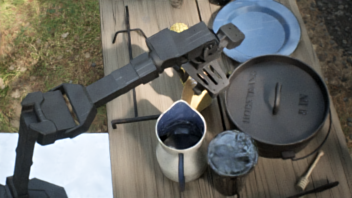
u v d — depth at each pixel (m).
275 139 1.005
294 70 1.091
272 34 1.297
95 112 0.923
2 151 1.342
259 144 1.000
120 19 1.405
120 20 1.403
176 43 0.920
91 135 1.331
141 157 1.157
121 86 0.916
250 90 1.078
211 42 0.915
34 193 1.170
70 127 0.897
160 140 1.044
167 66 0.939
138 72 0.919
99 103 0.922
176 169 1.054
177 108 1.056
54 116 0.905
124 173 1.141
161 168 1.100
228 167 0.944
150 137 1.183
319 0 2.328
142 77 0.912
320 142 1.108
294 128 1.011
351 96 2.011
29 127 0.883
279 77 1.085
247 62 1.104
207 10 1.378
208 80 1.007
